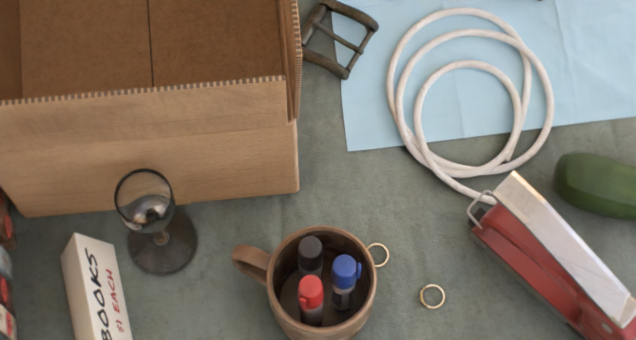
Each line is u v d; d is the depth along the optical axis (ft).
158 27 3.842
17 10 3.838
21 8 3.859
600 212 3.613
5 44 3.618
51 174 3.373
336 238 3.429
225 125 3.126
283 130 3.231
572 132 3.781
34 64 3.809
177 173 3.463
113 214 3.710
